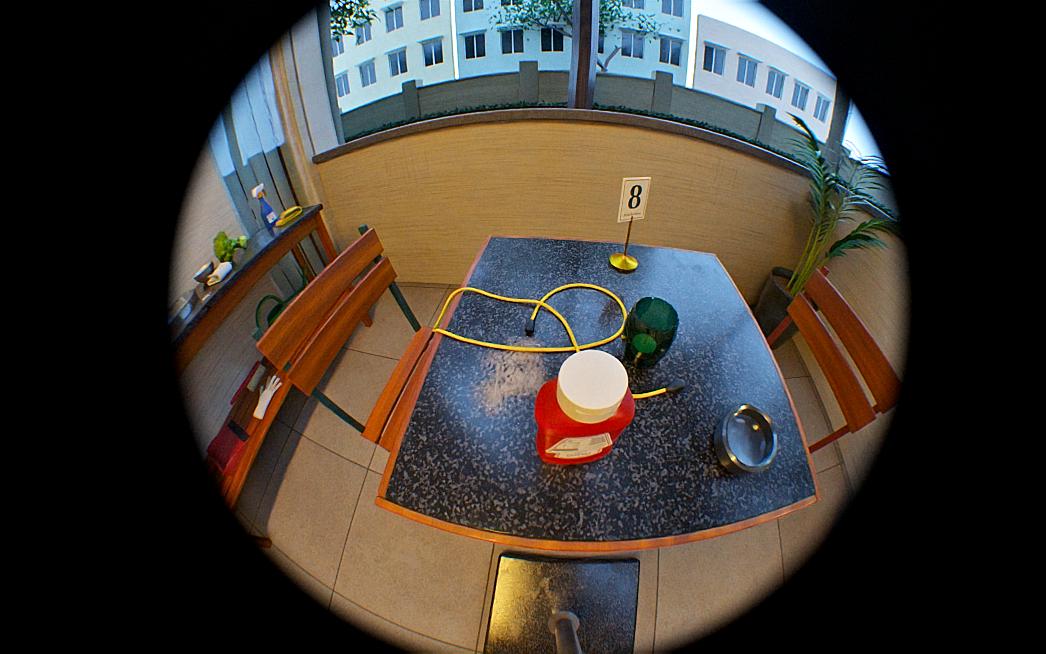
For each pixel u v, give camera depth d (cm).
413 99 371.4
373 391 110.9
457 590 50.7
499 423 30.7
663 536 19.1
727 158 93.9
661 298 47.3
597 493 23.9
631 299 47.2
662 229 128.2
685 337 40.0
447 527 20.6
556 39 908.6
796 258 119.3
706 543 57.5
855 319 31.3
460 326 42.9
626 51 905.0
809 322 46.4
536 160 112.6
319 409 98.8
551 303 46.7
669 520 20.3
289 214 83.1
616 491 23.8
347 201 132.3
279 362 33.1
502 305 46.5
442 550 61.9
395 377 67.7
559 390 17.0
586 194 121.8
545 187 121.8
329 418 96.3
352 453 85.6
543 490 24.4
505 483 25.0
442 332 41.1
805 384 99.7
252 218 85.3
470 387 34.6
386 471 24.7
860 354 28.7
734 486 21.4
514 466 26.6
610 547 19.0
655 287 49.7
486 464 26.7
